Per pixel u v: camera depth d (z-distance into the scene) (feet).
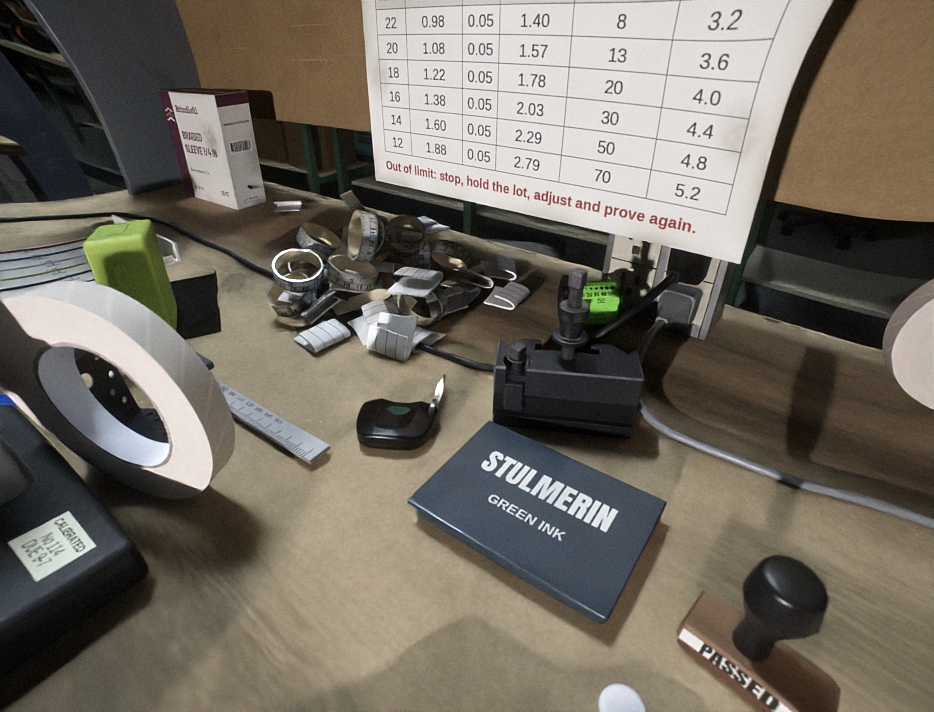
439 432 1.068
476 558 0.815
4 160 5.319
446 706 0.626
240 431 1.068
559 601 0.750
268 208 2.392
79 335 0.711
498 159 1.156
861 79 1.118
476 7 1.018
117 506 0.888
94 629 0.709
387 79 1.245
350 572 0.792
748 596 0.579
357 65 1.980
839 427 1.082
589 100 0.970
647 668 0.665
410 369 1.265
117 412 1.054
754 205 0.874
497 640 0.702
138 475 0.887
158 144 2.661
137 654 0.673
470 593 0.764
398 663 0.673
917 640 0.719
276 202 2.321
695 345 1.369
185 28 2.572
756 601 0.566
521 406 1.041
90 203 2.528
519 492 0.867
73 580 0.671
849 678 0.668
